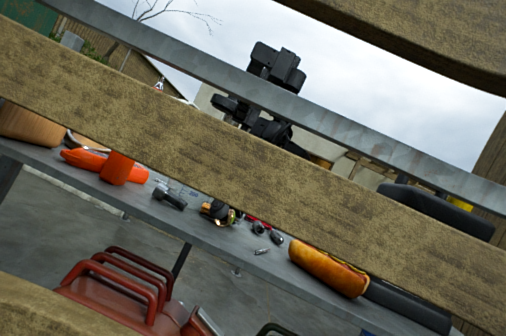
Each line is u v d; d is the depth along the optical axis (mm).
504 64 328
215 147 335
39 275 1358
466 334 1768
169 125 338
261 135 569
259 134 582
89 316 356
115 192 460
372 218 327
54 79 344
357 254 326
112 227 2241
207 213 566
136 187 555
